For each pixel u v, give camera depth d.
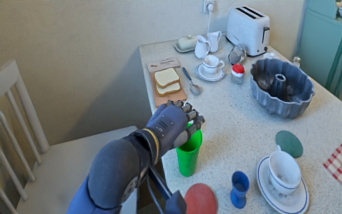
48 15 0.959
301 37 1.776
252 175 0.585
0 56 0.924
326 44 1.563
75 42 1.040
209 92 0.876
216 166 0.602
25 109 0.836
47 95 1.051
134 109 1.289
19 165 1.064
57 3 0.961
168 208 0.280
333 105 0.848
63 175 0.835
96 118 1.197
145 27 1.176
